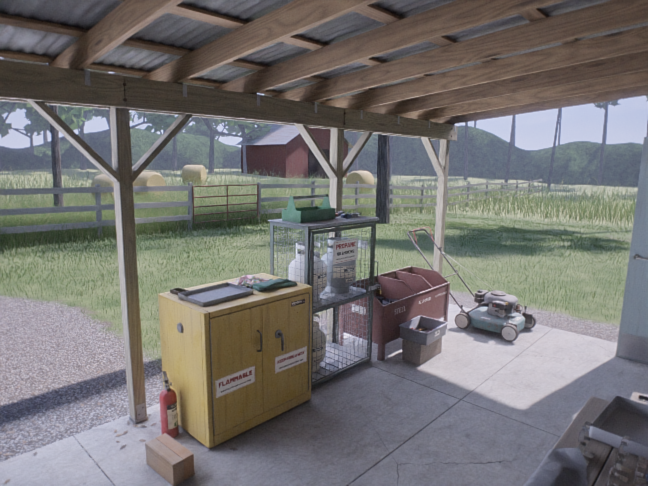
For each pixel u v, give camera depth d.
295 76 3.026
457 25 2.217
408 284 4.863
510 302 4.730
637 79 3.696
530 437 2.952
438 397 3.476
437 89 3.650
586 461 1.330
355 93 4.335
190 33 2.549
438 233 5.770
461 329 4.948
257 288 3.098
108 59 2.888
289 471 2.605
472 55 2.801
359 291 3.972
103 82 2.585
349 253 3.664
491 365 4.048
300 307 3.181
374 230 3.864
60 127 2.492
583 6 2.420
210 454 2.745
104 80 2.588
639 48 2.688
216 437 2.795
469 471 2.616
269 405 3.086
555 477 1.244
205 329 2.636
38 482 2.443
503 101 4.490
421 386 3.651
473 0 2.146
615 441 1.393
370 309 3.991
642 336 4.059
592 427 1.442
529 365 4.051
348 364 3.905
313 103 3.806
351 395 3.495
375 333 4.137
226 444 2.849
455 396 3.493
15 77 2.268
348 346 4.448
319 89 3.708
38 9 2.094
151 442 2.619
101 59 2.856
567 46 2.962
